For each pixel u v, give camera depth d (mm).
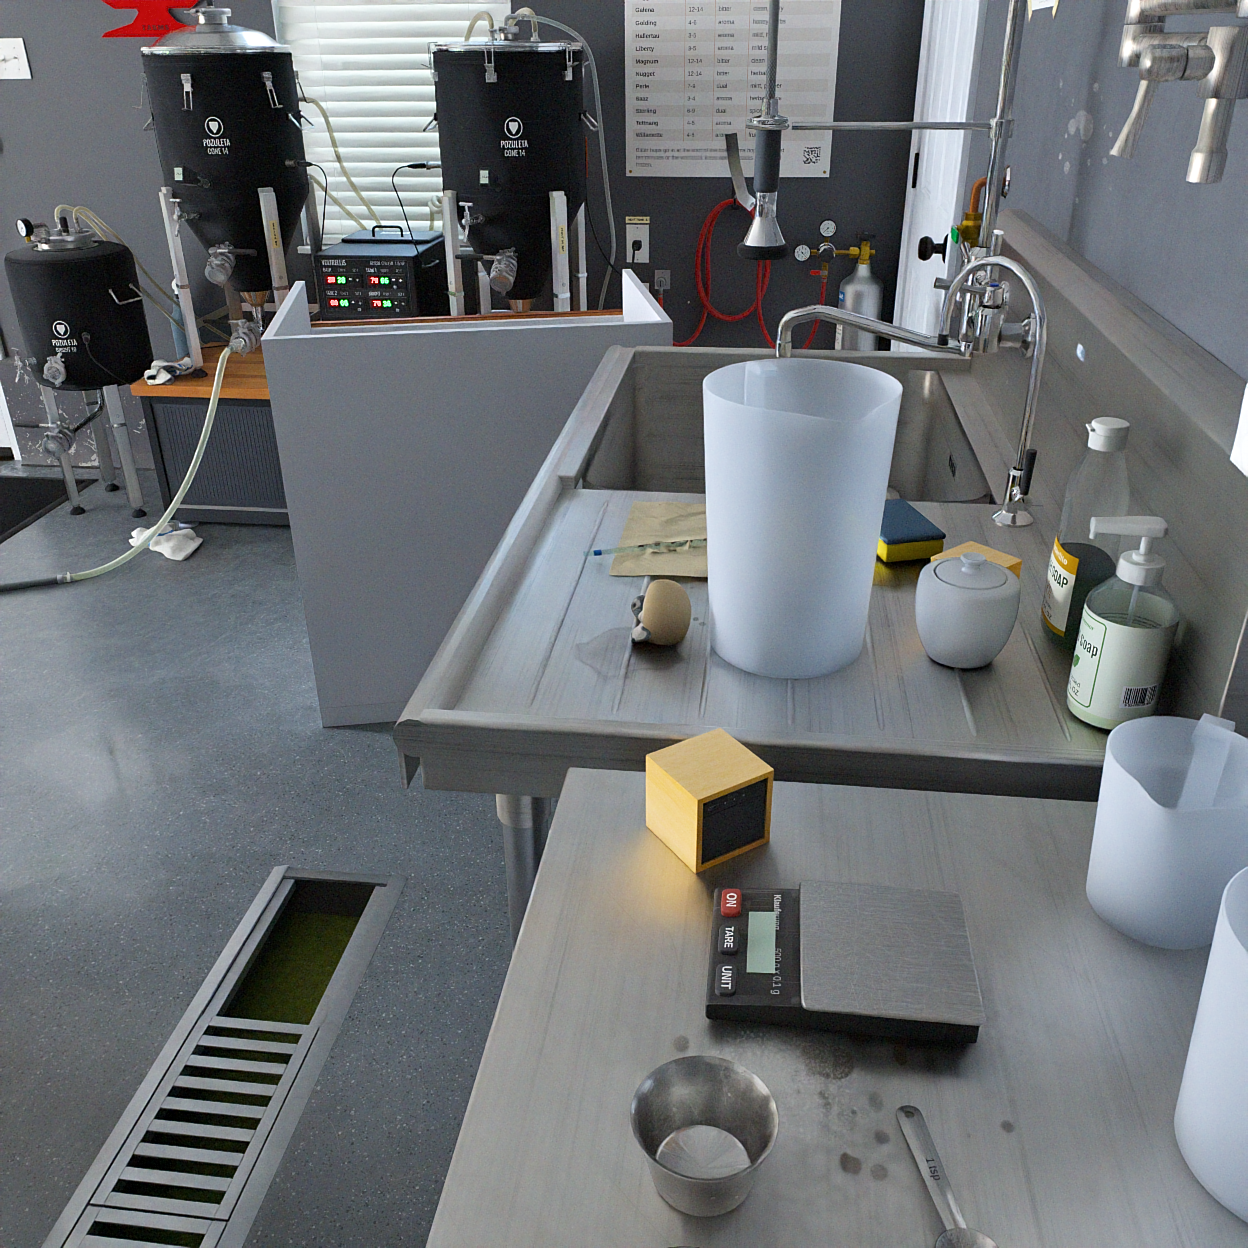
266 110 3097
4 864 2138
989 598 968
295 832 2215
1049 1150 555
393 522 2351
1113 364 1111
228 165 3102
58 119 3617
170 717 2595
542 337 2218
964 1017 600
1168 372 988
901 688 988
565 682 1003
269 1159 1566
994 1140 560
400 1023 1784
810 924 663
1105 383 1135
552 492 1383
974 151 2267
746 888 701
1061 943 681
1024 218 1717
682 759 752
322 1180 1541
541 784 925
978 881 731
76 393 3979
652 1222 523
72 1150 1586
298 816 2260
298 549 2348
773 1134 520
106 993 1846
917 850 759
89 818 2261
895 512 1267
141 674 2772
